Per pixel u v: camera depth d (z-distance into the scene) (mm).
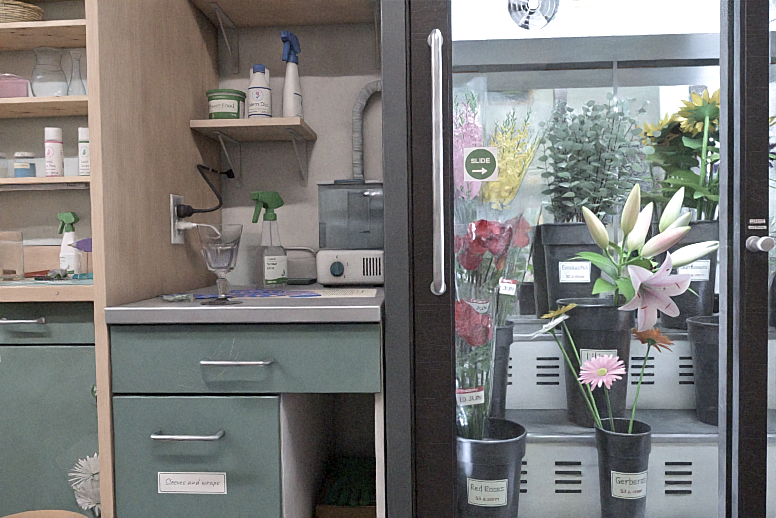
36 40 2307
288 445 1173
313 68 1737
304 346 1100
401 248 1080
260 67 1561
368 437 1765
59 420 1804
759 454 1065
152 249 1310
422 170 1082
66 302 1792
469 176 1084
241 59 1748
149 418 1122
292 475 1205
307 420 1366
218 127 1531
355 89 1732
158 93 1349
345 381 1098
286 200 1755
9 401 1811
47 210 2437
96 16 1098
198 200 1583
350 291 1395
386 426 1189
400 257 1081
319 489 1507
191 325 1112
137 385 1121
